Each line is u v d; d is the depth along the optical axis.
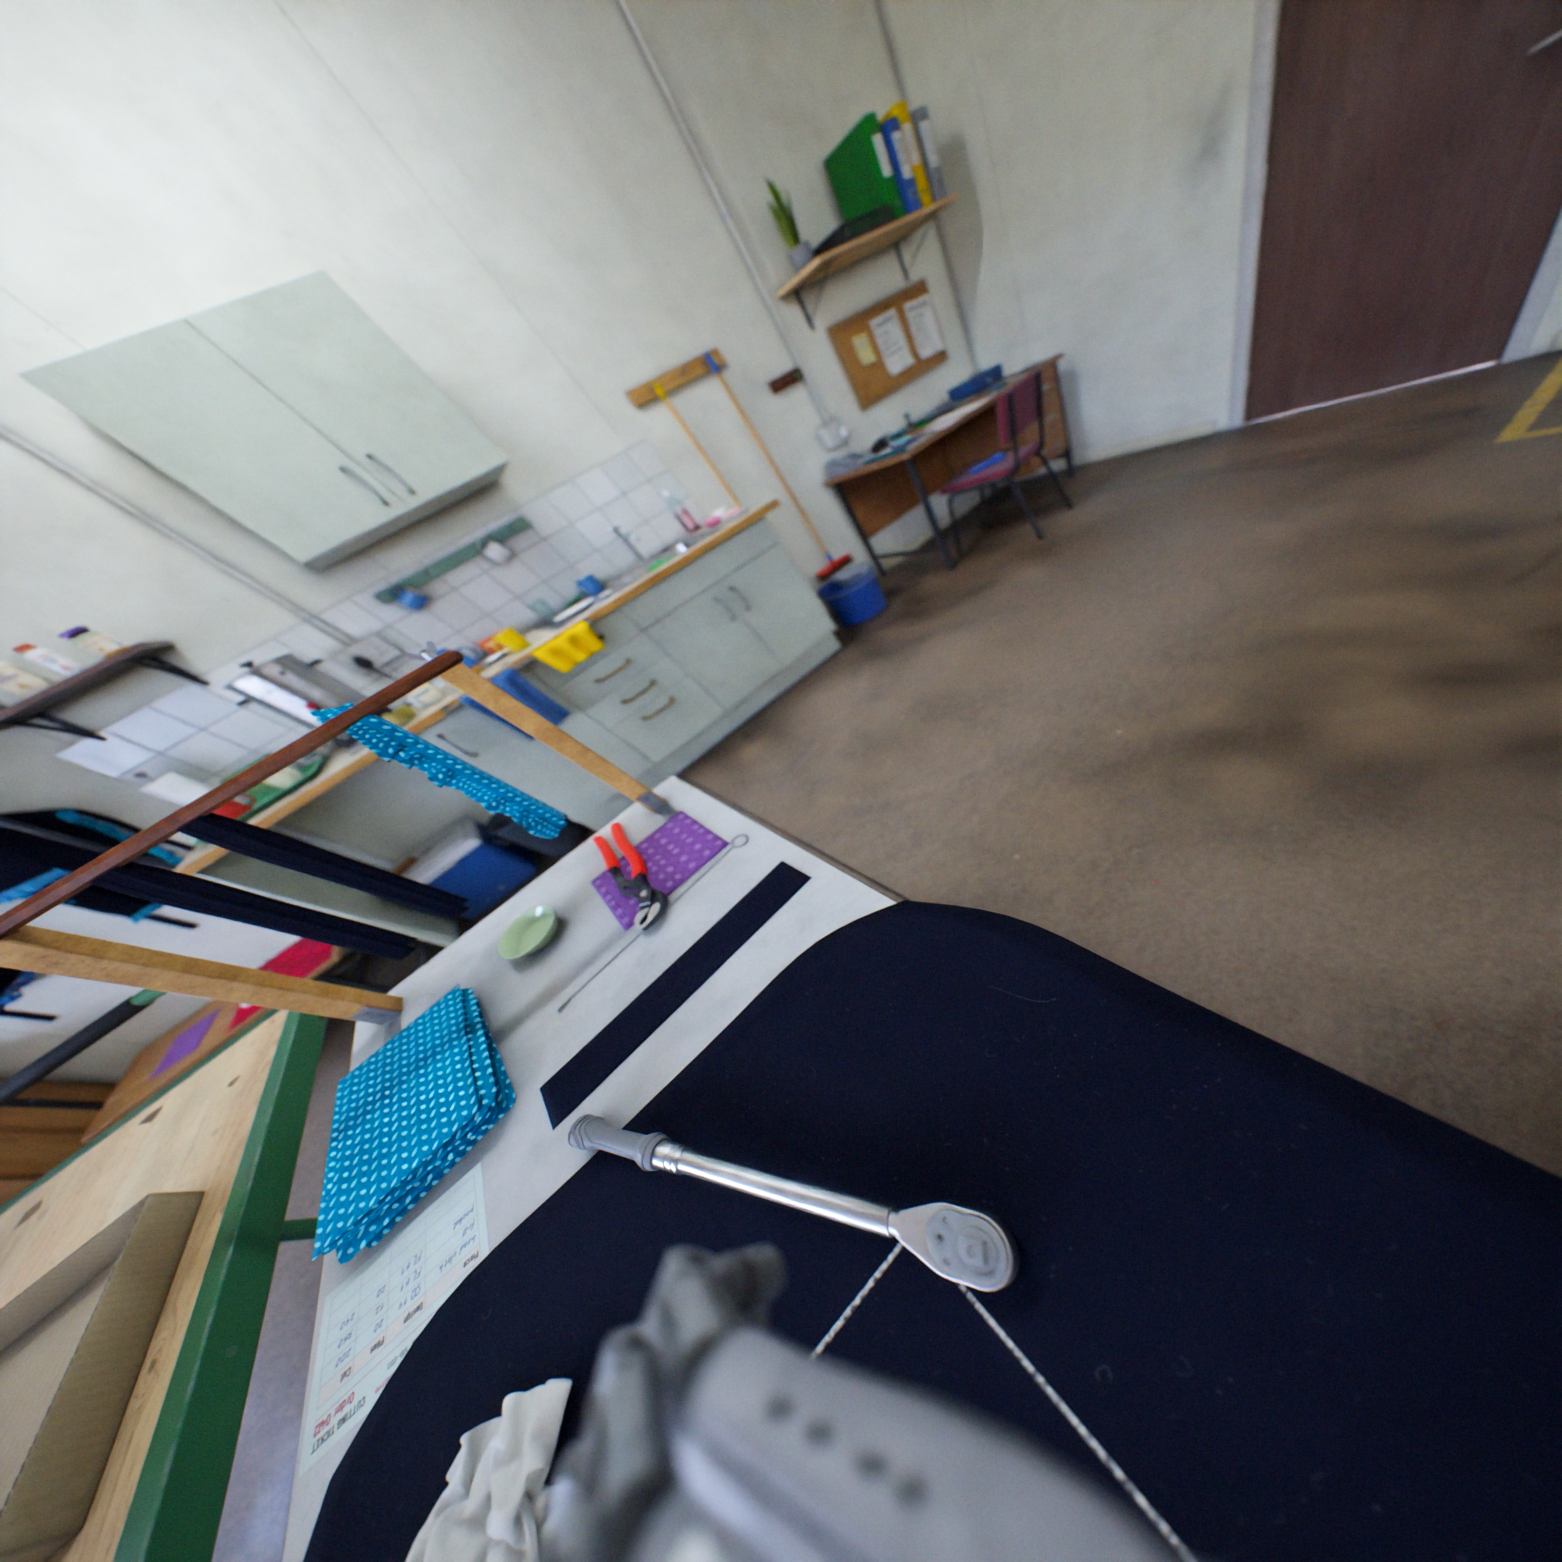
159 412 1.251
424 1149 0.409
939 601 2.481
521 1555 0.233
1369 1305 0.192
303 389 1.369
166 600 1.554
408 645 1.932
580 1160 0.374
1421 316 1.939
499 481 1.912
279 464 1.394
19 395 1.290
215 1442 0.338
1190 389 2.510
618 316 1.934
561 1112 0.411
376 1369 0.326
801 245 2.058
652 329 2.012
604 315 1.909
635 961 0.510
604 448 2.068
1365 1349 0.186
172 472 1.296
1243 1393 0.190
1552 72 1.453
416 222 1.561
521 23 1.535
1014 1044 0.309
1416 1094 0.655
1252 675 1.294
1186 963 0.876
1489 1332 0.179
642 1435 0.085
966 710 1.707
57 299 1.272
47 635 1.451
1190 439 2.673
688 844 0.624
